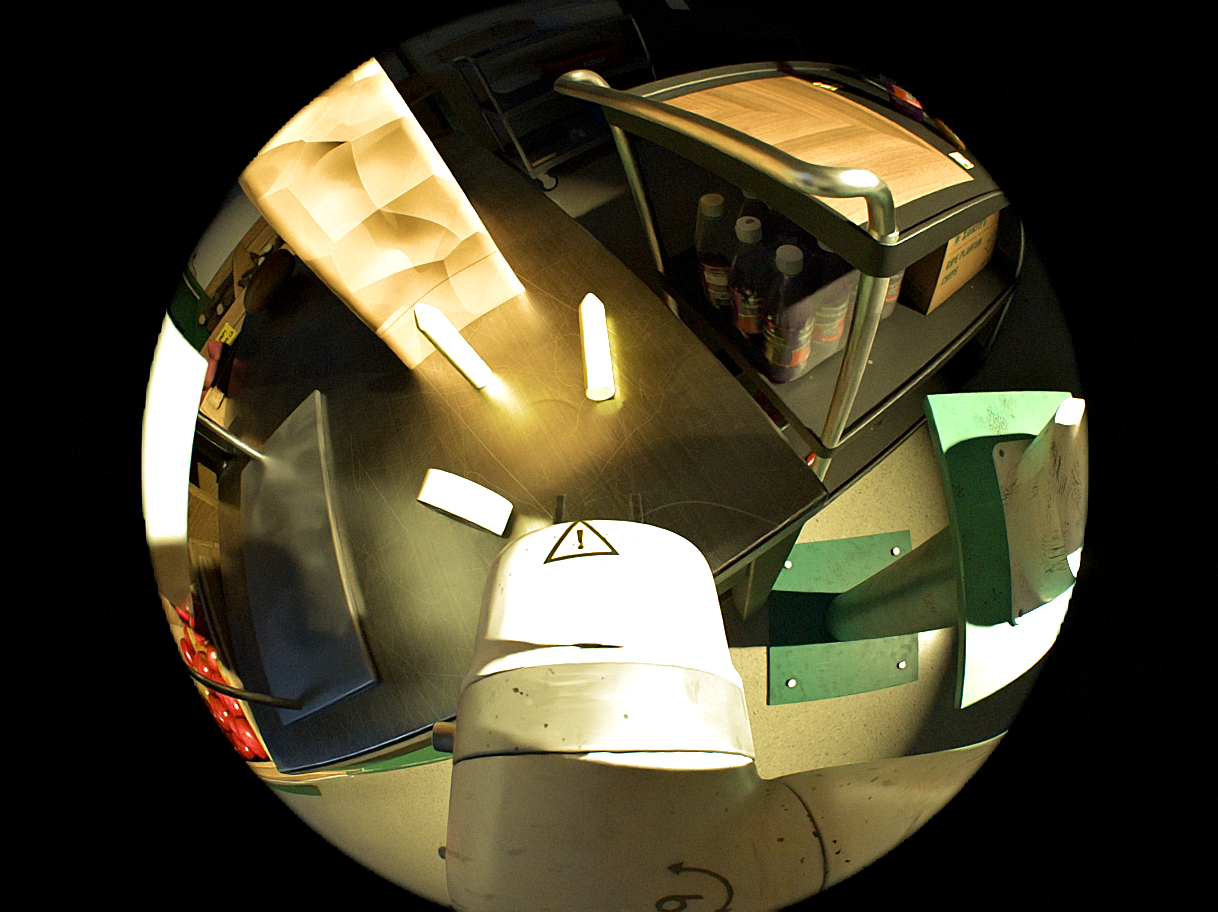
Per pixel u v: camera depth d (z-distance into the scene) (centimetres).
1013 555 19.5
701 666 9.3
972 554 21.2
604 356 28.7
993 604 19.4
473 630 25.5
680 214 155.6
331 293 47.7
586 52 147.0
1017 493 19.6
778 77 44.4
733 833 6.0
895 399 55.4
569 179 186.6
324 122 15.2
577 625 10.7
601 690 8.1
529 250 37.8
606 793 6.4
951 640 79.7
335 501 32.8
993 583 19.9
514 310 34.9
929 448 99.4
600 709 7.8
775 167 21.6
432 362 35.3
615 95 30.7
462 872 5.2
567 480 27.7
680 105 43.0
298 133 14.3
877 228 23.9
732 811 6.6
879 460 86.3
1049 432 15.8
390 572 28.6
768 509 23.8
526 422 30.2
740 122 38.4
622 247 155.2
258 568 32.1
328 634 27.2
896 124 34.5
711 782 7.0
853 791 6.1
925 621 39.2
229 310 141.0
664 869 5.2
